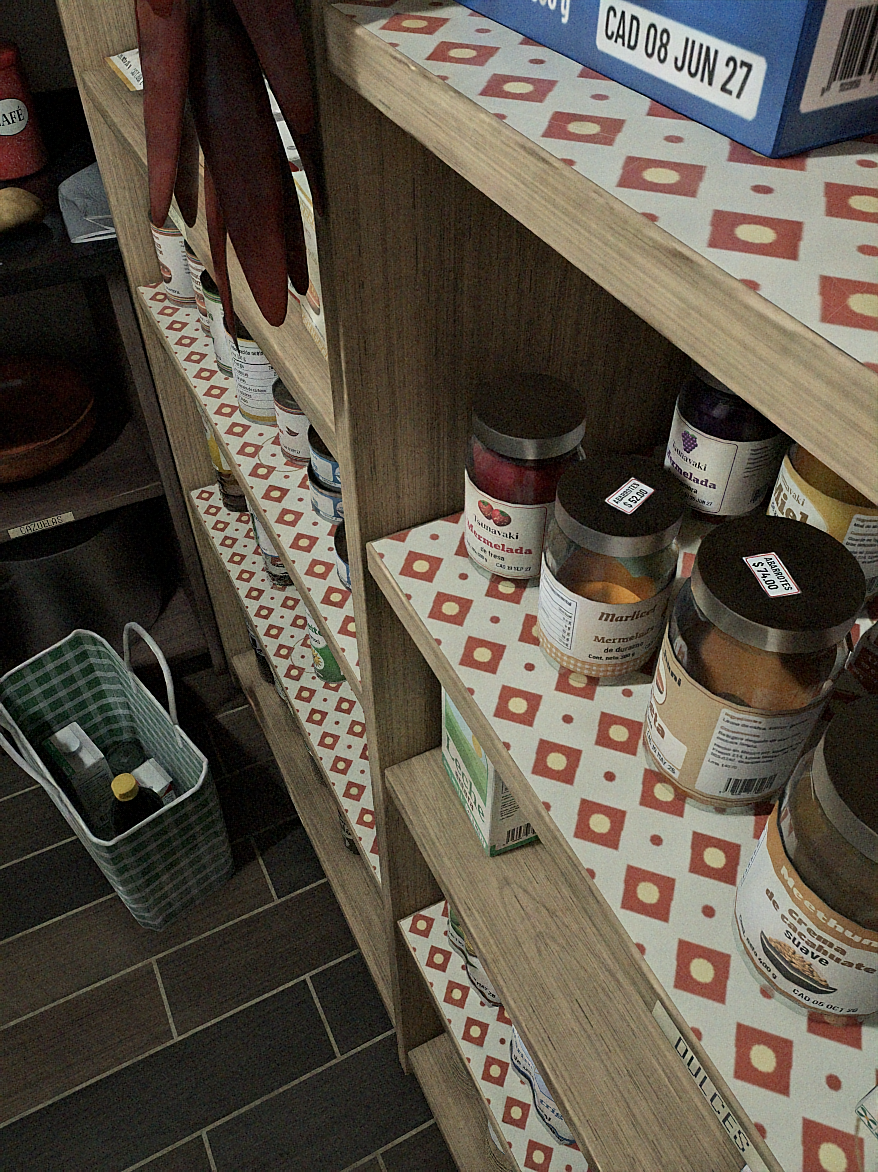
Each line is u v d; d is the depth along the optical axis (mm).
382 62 345
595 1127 592
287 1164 1269
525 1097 866
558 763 477
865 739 327
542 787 467
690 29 276
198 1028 1393
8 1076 1346
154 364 1306
